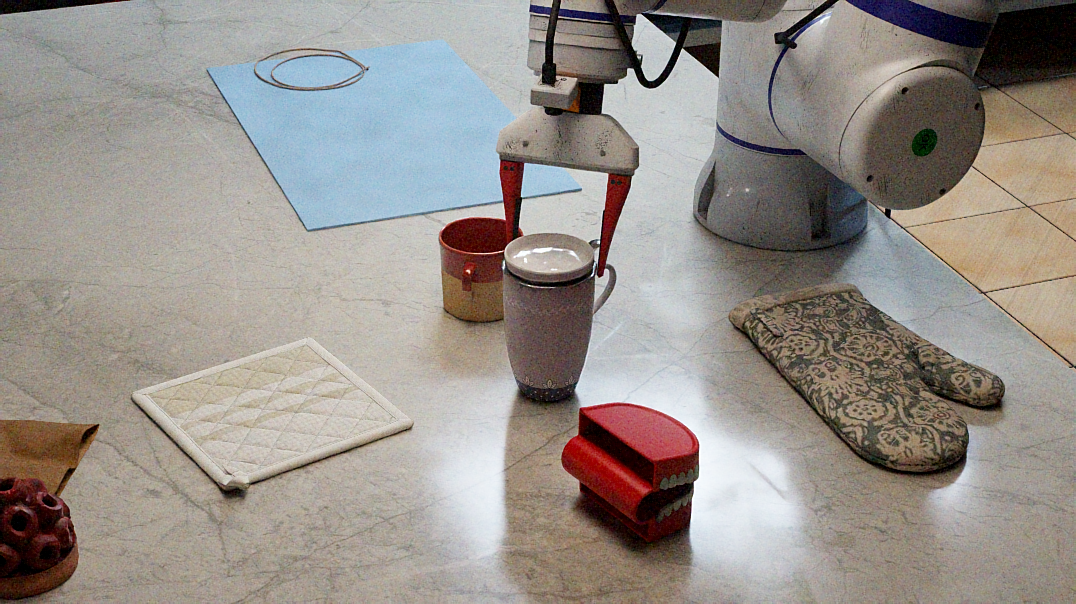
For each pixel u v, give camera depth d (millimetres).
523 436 1869
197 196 2318
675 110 2565
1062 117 4677
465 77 2645
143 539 1715
